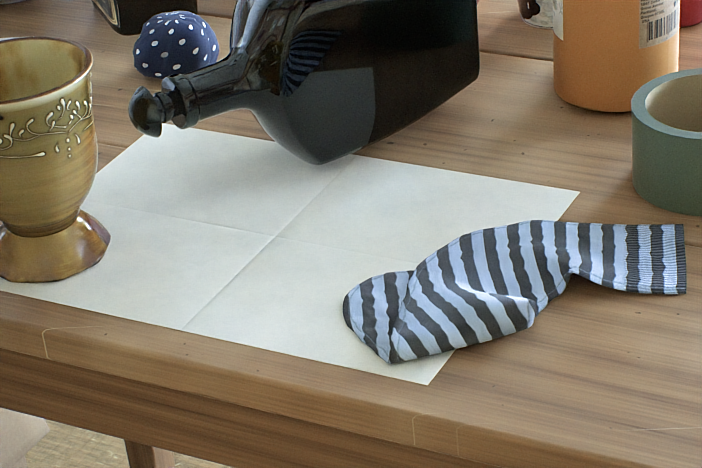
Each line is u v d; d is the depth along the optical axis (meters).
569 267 1.000
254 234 1.088
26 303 1.044
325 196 1.120
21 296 1.051
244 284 1.040
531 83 1.228
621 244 1.037
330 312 1.007
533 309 0.959
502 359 0.955
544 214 1.078
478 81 1.238
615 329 0.969
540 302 0.994
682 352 0.946
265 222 1.099
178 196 1.136
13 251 1.064
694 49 1.250
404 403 0.929
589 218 1.070
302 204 1.114
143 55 1.269
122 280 1.056
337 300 1.017
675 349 0.948
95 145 1.052
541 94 1.213
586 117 1.179
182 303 1.029
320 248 1.067
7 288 1.060
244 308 1.019
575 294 1.001
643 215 1.068
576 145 1.148
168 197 1.136
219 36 1.340
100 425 1.091
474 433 0.907
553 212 1.079
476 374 0.945
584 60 1.165
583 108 1.183
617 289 1.002
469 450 0.915
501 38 1.293
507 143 1.159
